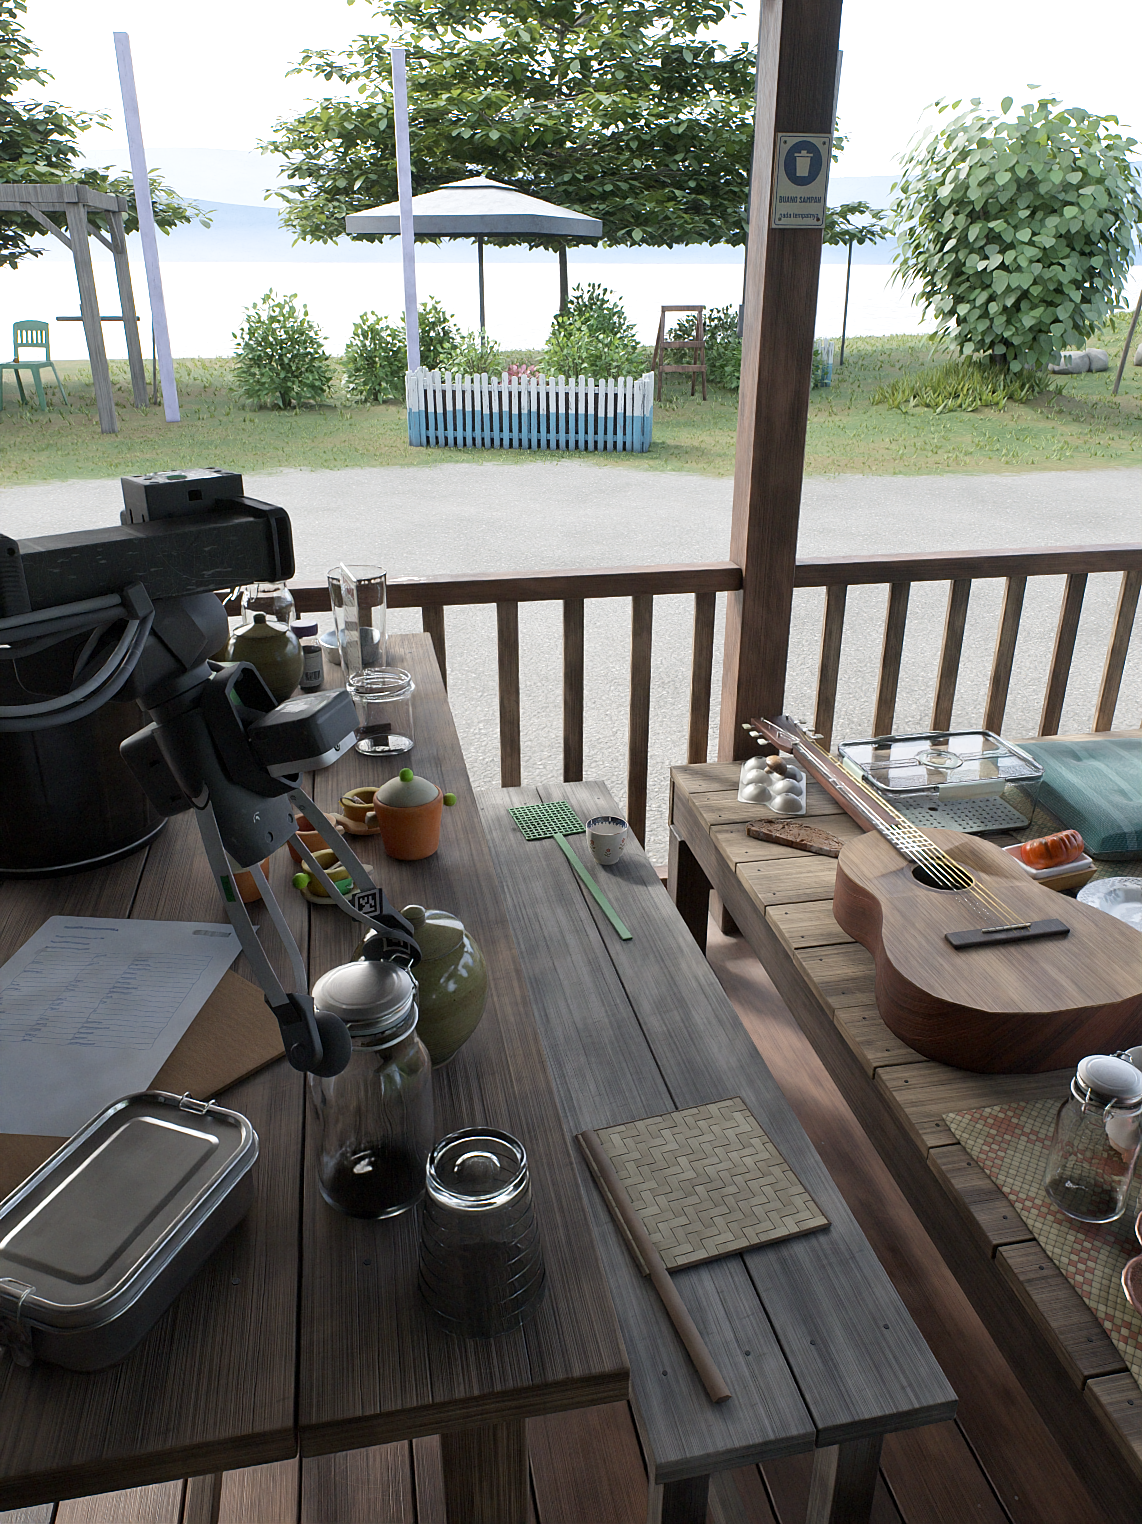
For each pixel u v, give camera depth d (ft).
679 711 11.987
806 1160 4.003
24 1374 2.133
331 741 2.083
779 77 5.888
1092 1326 3.459
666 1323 3.387
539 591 6.809
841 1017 4.874
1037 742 7.179
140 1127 2.465
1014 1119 4.278
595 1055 4.531
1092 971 4.667
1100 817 6.168
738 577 7.023
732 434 31.423
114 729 3.709
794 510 6.850
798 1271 3.562
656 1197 3.821
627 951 5.215
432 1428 2.109
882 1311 3.427
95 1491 2.009
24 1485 1.969
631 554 18.441
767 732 7.056
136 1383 2.117
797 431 6.657
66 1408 2.070
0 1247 2.168
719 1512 3.917
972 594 16.273
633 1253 3.605
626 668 13.254
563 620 6.997
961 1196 3.942
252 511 1.865
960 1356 4.922
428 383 28.502
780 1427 3.085
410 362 35.025
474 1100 2.835
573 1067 4.463
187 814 4.297
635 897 5.659
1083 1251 3.707
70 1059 2.954
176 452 28.141
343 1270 2.356
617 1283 3.519
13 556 1.567
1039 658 13.639
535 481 24.570
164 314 32.307
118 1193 2.291
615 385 28.129
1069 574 7.577
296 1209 2.507
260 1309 2.267
